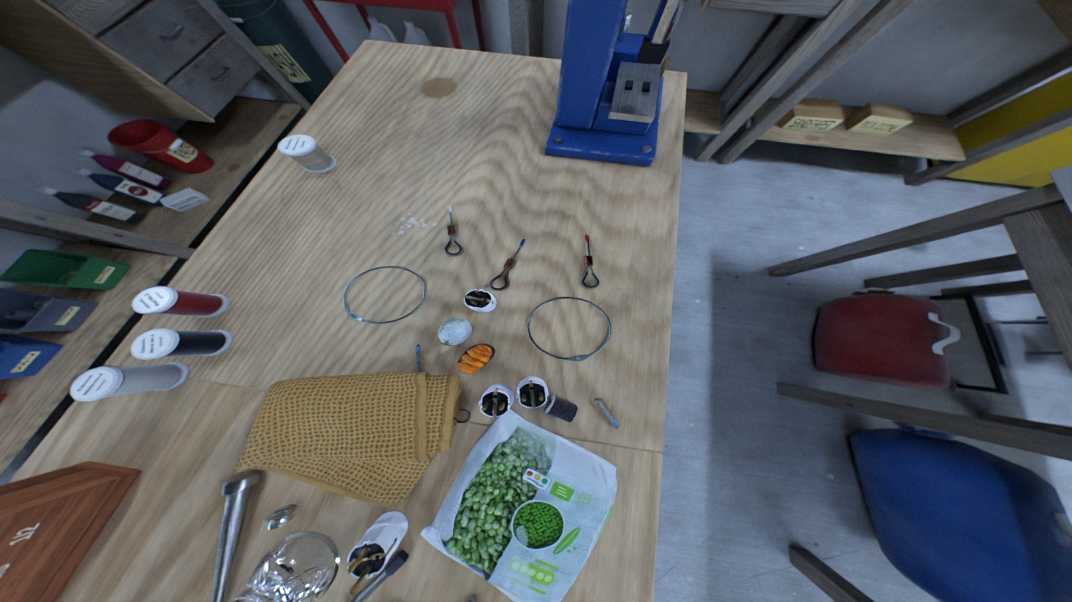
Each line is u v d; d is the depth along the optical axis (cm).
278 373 27.9
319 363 28.3
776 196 147.2
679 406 108.3
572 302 31.1
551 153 38.5
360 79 44.8
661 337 29.8
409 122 41.3
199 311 28.2
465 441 25.9
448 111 42.3
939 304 125.5
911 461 80.9
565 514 20.7
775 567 90.6
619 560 22.8
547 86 44.7
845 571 90.4
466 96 43.6
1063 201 58.6
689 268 130.7
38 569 20.2
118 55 83.8
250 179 147.0
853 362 94.7
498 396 24.8
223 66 106.8
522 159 38.9
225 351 28.6
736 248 135.1
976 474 72.4
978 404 110.0
